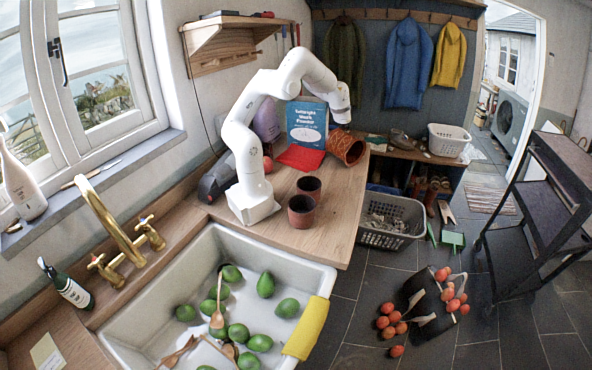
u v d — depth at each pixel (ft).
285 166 2.836
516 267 1.310
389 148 5.286
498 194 4.033
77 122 1.485
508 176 4.293
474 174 5.375
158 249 1.618
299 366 1.875
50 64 1.158
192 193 2.424
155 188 2.024
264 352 1.213
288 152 3.098
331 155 2.970
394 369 1.245
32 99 1.040
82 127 1.538
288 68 1.762
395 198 4.479
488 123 8.000
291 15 4.628
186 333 1.368
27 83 0.971
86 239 1.272
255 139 1.780
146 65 2.038
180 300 1.647
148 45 2.011
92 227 1.349
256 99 2.119
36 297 0.513
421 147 5.064
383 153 5.314
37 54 0.978
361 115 6.461
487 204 3.945
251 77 3.473
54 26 1.099
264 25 2.854
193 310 1.518
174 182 2.265
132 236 1.689
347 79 5.892
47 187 1.143
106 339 0.707
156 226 1.912
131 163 1.710
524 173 3.520
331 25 5.476
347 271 3.693
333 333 2.439
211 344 1.172
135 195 1.799
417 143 5.478
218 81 2.761
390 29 5.001
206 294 1.868
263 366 1.052
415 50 4.649
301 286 1.809
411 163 5.146
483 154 6.208
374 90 5.941
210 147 2.784
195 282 1.870
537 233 0.898
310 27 5.991
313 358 2.002
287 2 4.350
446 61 4.332
